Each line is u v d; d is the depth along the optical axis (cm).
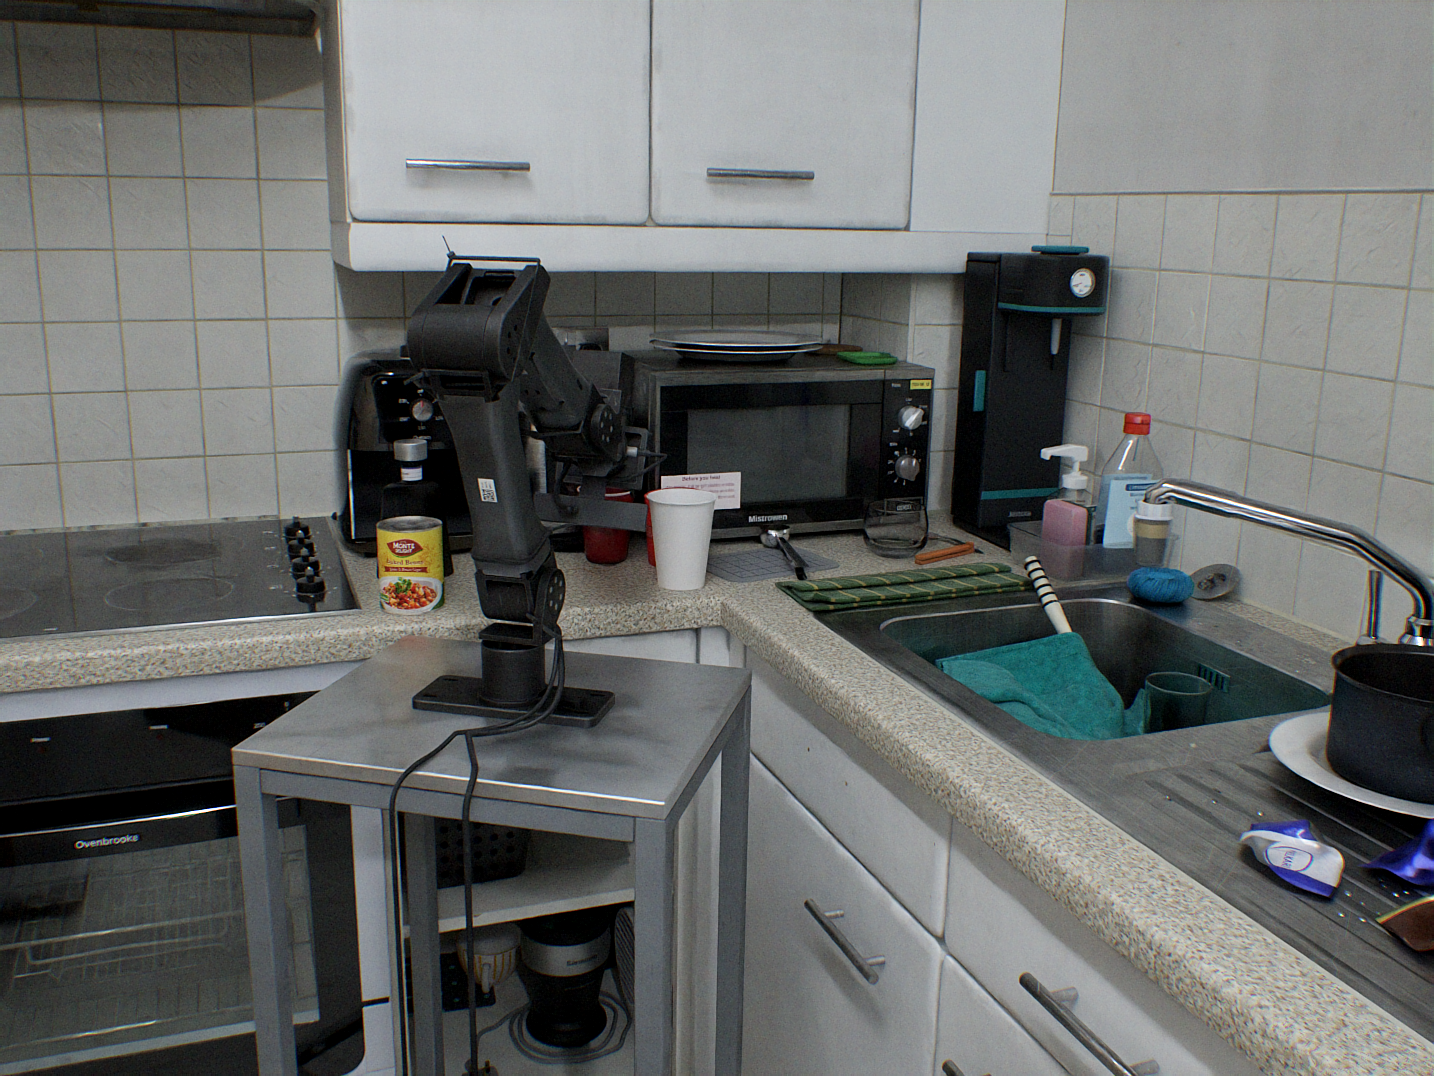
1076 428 195.8
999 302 185.0
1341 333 147.5
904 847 125.1
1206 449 169.7
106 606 151.3
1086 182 190.5
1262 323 158.9
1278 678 139.1
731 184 179.7
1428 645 125.6
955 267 194.9
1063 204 194.8
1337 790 105.3
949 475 210.9
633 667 139.0
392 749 116.5
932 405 192.9
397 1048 166.2
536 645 123.5
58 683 137.6
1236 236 161.9
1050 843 99.4
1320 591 153.0
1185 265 170.9
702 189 178.4
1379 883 94.6
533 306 113.7
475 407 112.0
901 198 189.1
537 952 188.4
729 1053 148.4
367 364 173.0
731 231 181.6
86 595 155.4
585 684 133.7
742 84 176.9
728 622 160.8
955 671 150.2
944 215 192.9
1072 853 97.8
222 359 190.9
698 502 161.1
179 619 147.1
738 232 182.0
